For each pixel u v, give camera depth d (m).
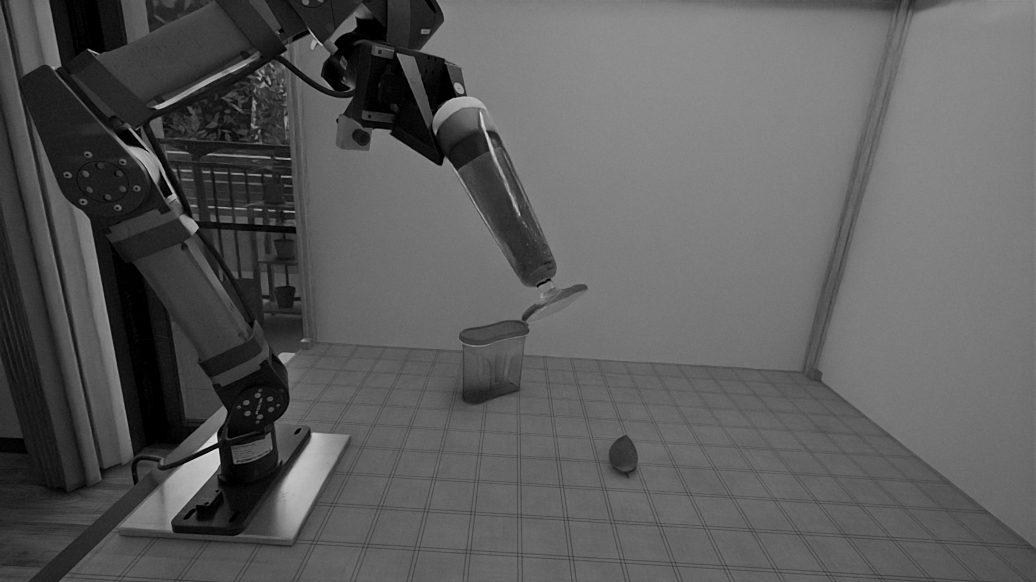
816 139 0.854
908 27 0.783
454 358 0.949
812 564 0.516
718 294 0.940
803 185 0.877
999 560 0.536
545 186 0.886
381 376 0.861
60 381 1.481
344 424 0.714
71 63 0.394
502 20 0.809
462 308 0.958
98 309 1.529
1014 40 0.614
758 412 0.816
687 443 0.717
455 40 0.819
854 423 0.799
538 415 0.767
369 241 0.922
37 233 1.359
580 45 0.817
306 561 0.484
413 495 0.581
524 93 0.841
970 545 0.555
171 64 0.422
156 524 0.504
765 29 0.805
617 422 0.761
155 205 0.445
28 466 1.686
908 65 0.780
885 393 0.786
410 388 0.826
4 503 1.521
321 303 0.961
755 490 0.625
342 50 0.489
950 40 0.706
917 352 0.730
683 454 0.690
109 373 1.587
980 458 0.626
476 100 0.406
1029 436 0.569
